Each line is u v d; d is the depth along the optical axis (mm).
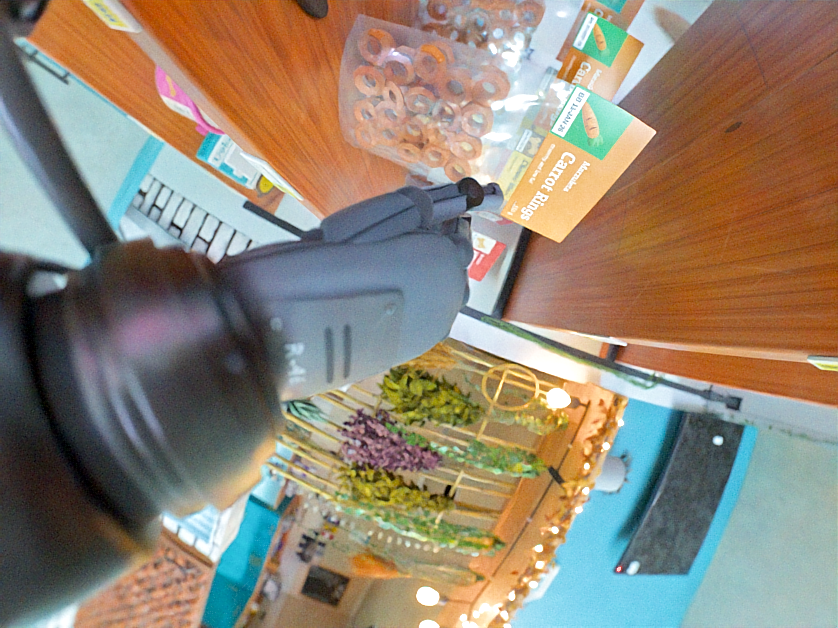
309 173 215
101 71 175
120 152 665
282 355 57
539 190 238
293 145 177
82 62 149
